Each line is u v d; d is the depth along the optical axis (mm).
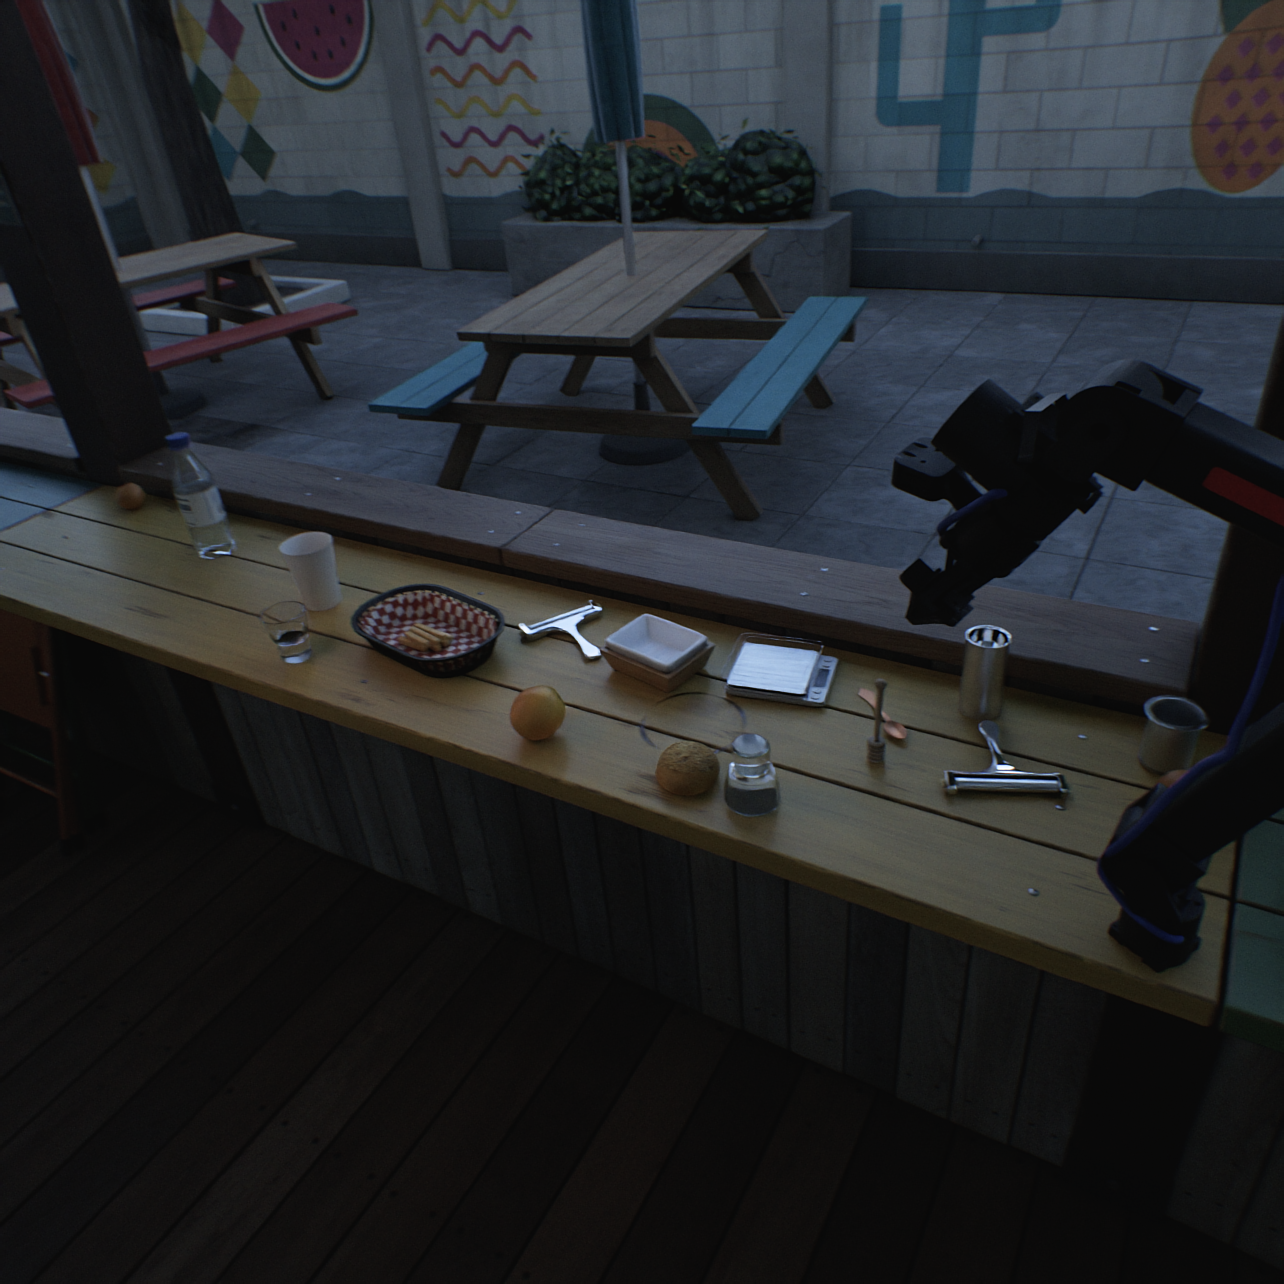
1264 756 724
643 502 4049
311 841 2467
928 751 1135
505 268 7939
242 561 1710
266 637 1484
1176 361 4870
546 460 4526
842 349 5512
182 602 1601
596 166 6538
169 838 2556
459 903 2244
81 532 1873
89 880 2447
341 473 1883
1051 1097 1579
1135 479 682
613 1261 1614
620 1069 1886
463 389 4092
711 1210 1654
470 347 4533
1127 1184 1568
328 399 5541
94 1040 2047
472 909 2230
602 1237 1633
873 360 5302
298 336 5343
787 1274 1562
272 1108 1881
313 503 1772
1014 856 991
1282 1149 1395
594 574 1483
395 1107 1861
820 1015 1776
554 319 3660
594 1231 1642
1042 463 731
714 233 4721
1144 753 1078
